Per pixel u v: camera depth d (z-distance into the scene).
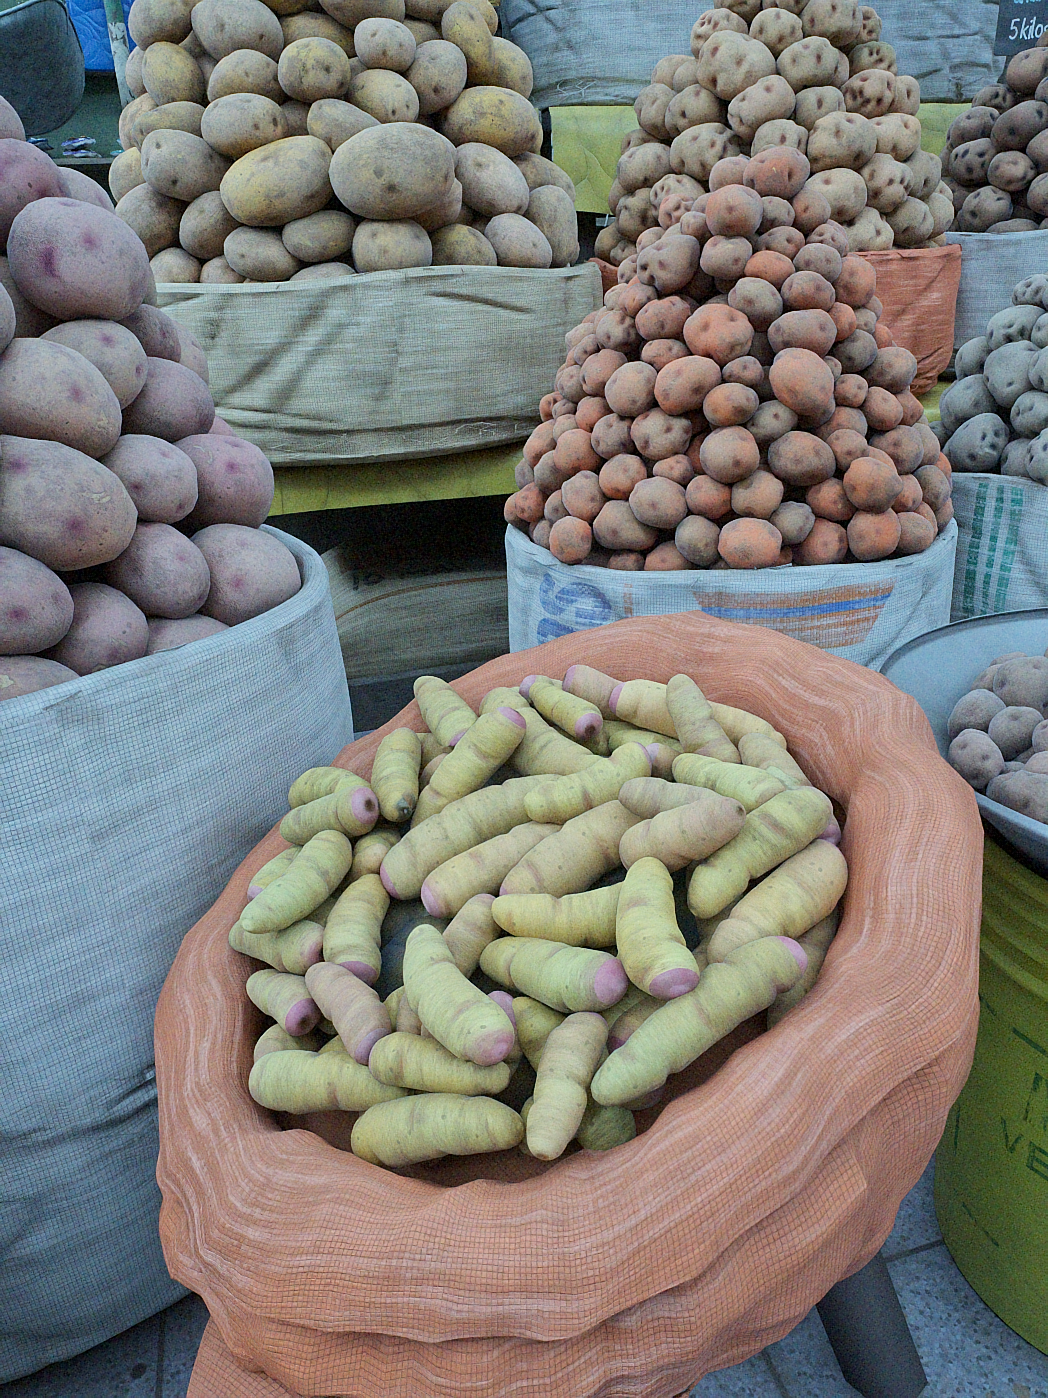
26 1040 0.580
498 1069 0.422
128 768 0.584
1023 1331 0.699
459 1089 0.420
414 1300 0.379
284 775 0.687
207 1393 0.428
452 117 1.147
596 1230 0.370
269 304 1.065
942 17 1.890
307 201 1.064
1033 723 0.623
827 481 0.903
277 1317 0.399
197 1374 0.436
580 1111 0.395
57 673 0.573
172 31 1.124
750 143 1.369
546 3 1.762
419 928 0.465
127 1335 0.734
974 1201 0.711
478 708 0.668
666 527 0.918
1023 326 1.124
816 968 0.458
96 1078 0.615
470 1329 0.374
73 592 0.614
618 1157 0.388
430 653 1.453
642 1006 0.436
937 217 1.383
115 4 2.338
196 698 0.610
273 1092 0.455
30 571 0.553
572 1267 0.367
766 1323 0.391
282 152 1.043
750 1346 0.405
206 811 0.629
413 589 1.427
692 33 1.359
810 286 0.882
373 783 0.578
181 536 0.646
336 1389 0.403
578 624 0.964
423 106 1.133
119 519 0.591
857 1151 0.397
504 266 1.165
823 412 0.915
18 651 0.563
